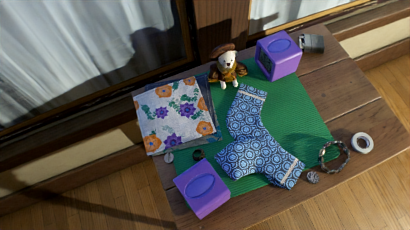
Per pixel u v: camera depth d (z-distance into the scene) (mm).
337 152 567
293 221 1083
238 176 540
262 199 540
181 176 488
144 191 1182
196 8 604
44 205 1180
